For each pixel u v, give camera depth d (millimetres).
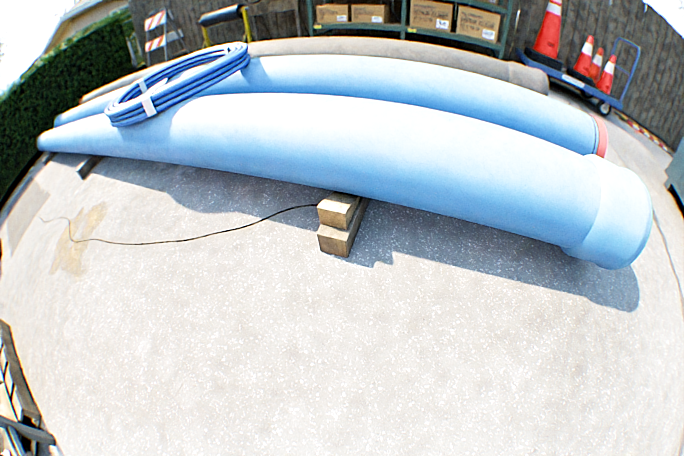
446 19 1806
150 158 897
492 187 542
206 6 2567
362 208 817
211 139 706
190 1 2477
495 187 540
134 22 2732
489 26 1692
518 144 523
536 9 1638
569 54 1838
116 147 902
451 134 551
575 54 1793
